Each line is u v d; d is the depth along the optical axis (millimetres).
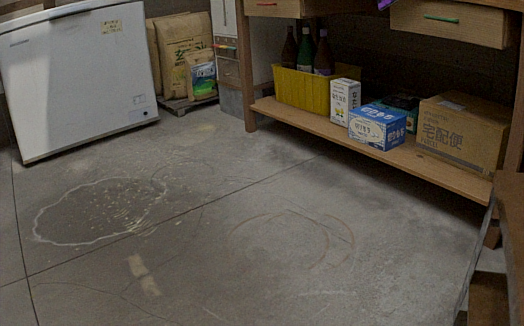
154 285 1086
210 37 2540
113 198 1561
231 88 2288
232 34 2080
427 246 1162
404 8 1092
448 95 1411
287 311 978
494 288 750
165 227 1361
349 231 1278
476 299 732
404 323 892
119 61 2032
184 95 2546
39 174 1810
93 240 1294
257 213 1415
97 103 2029
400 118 1439
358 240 1230
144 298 1035
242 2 1812
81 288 1063
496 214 1051
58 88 1853
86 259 1194
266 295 1038
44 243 1271
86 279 1103
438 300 944
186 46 2449
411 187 1499
